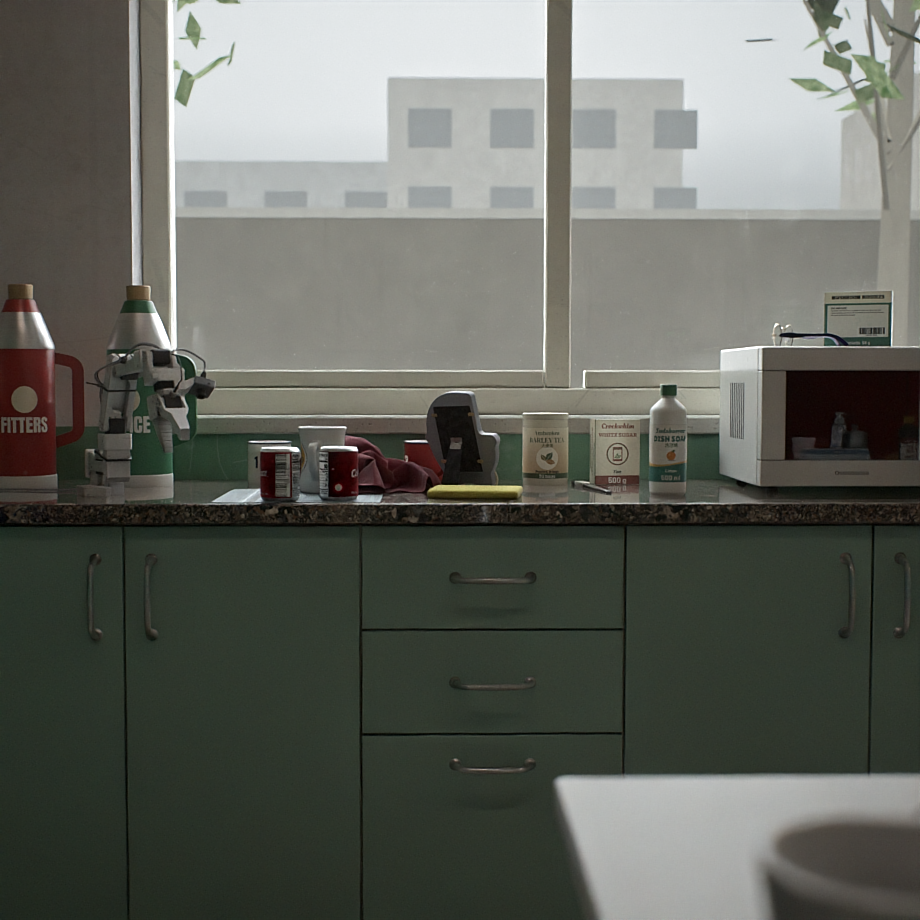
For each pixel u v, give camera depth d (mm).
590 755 2356
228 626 2330
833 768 2366
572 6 2961
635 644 2346
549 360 3000
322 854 2356
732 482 2795
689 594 2343
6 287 2855
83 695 2331
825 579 2347
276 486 2329
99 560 2314
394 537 2327
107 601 2323
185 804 2346
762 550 2342
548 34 2960
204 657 2332
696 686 2353
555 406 2995
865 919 412
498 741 2351
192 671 2333
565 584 2338
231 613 2328
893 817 489
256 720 2340
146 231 2954
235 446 2883
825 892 419
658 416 2461
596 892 741
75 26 2828
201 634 2329
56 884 2349
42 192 2846
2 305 2857
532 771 2355
